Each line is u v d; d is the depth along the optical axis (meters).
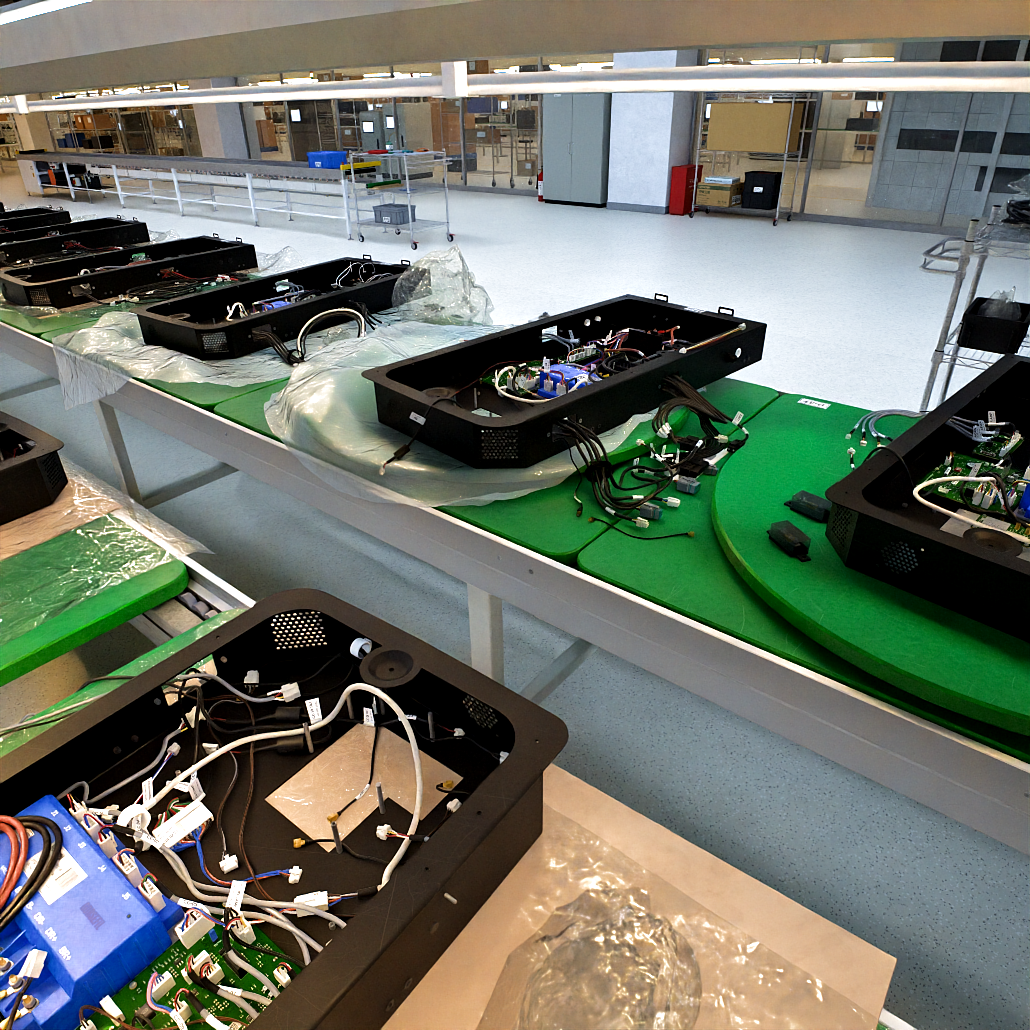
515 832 0.686
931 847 1.582
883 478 1.266
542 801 0.717
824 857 1.571
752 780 1.755
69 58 0.278
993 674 0.875
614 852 0.726
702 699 1.993
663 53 8.652
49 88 0.311
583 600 1.169
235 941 0.640
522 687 2.049
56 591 1.135
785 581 1.051
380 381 1.518
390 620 2.319
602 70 1.344
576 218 9.327
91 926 0.608
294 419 1.538
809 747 0.995
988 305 2.654
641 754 1.833
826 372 4.213
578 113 9.683
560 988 0.614
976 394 1.400
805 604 1.004
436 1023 0.592
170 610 1.147
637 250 7.430
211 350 2.099
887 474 1.274
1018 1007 1.291
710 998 0.604
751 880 0.696
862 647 0.925
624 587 1.122
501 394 1.685
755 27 0.130
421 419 1.409
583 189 10.108
